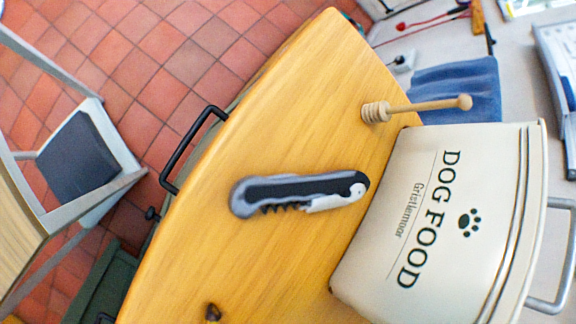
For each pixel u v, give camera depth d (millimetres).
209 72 945
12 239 78
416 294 116
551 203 73
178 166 903
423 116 500
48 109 544
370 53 211
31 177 502
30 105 479
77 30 568
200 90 933
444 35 707
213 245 143
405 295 123
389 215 182
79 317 255
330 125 186
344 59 192
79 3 535
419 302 110
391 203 188
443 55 658
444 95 442
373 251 173
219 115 254
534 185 76
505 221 89
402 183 189
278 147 164
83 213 207
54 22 479
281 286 170
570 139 165
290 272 173
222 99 985
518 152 98
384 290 139
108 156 576
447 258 114
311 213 180
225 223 147
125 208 779
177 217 131
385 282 144
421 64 753
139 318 110
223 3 937
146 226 828
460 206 127
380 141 218
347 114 195
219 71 968
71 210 176
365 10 1434
